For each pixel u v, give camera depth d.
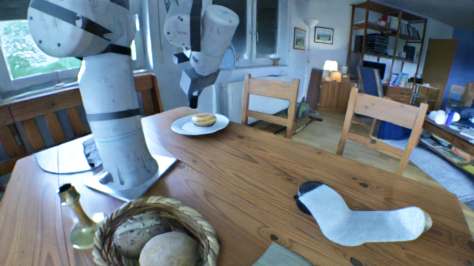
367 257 0.249
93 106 0.311
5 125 0.646
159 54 1.390
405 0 2.741
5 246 0.200
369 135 2.423
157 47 1.358
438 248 0.236
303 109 3.019
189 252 0.219
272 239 0.298
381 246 0.264
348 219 0.324
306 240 0.293
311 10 3.177
